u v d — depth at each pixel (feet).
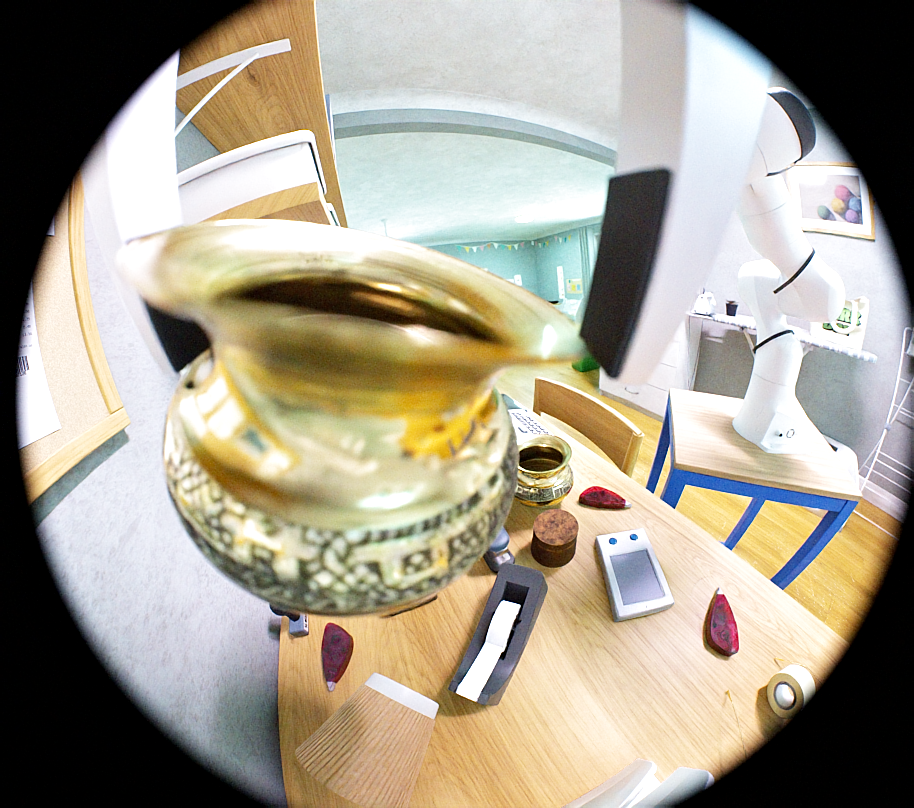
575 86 2.579
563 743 0.325
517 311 0.235
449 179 7.334
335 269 0.251
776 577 0.902
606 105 3.004
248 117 0.663
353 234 0.265
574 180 7.774
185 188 0.461
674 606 0.632
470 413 0.166
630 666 0.499
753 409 1.175
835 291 0.441
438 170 6.488
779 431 0.995
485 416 0.196
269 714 0.360
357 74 1.940
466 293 0.279
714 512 2.956
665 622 0.592
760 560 1.873
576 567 0.942
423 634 0.761
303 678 0.532
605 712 0.383
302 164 0.672
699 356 5.237
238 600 0.631
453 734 0.401
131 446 0.392
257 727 0.270
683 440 1.432
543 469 1.474
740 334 3.969
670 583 0.725
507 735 0.384
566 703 0.450
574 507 1.260
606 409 1.733
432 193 8.442
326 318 0.324
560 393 2.254
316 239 0.227
